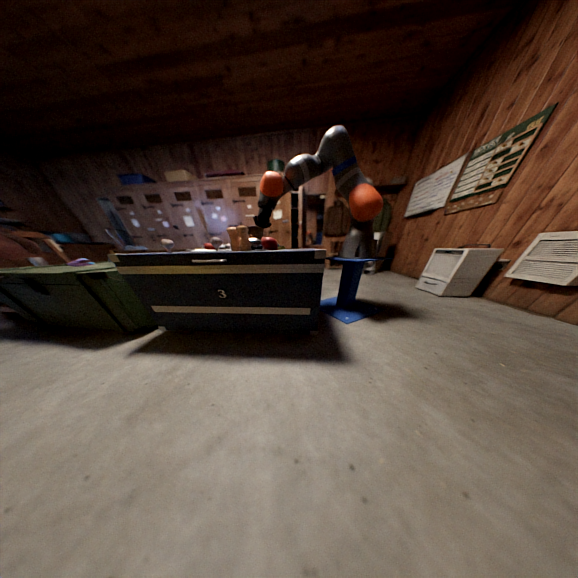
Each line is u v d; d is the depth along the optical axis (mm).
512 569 228
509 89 1193
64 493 310
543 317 972
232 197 2424
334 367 614
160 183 2413
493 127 1289
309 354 691
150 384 557
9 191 2695
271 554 244
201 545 252
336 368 609
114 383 565
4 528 272
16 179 2757
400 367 606
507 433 390
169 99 1807
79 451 375
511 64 1185
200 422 431
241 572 231
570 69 917
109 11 1132
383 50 1399
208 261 547
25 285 765
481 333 818
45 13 1134
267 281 613
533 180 1055
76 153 2758
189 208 2583
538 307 1016
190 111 1974
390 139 2264
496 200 1246
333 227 2930
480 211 1369
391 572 228
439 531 260
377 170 2471
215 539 257
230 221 2629
